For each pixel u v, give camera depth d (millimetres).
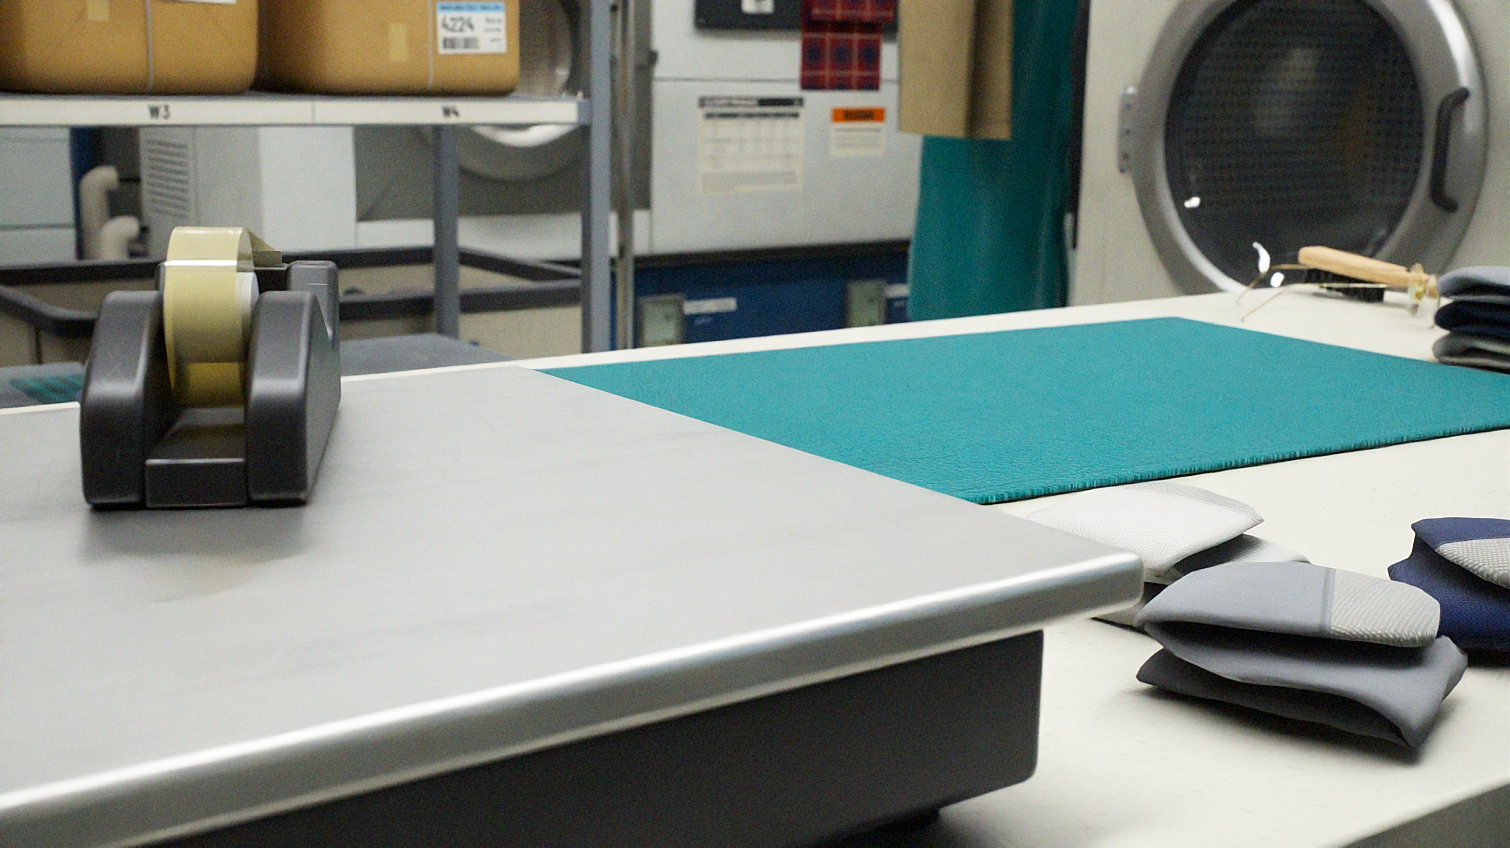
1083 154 3425
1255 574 603
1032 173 3678
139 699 359
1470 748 560
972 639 446
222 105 2027
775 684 410
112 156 5266
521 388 691
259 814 341
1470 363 1254
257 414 501
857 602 431
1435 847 522
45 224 4641
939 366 1195
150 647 389
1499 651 653
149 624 405
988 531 497
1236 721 578
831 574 453
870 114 5243
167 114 1993
